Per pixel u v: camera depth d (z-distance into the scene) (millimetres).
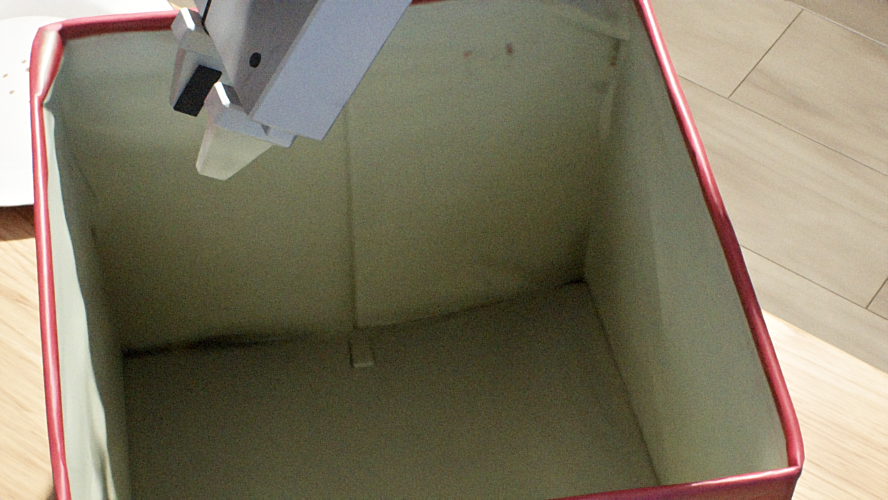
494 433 970
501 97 890
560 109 907
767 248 2002
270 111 688
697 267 788
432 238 978
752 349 726
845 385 1029
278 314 1002
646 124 840
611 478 934
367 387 1004
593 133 930
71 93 839
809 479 994
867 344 1931
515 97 892
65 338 751
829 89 2137
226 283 974
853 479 994
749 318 721
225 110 706
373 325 1036
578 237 1007
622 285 937
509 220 978
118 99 847
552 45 866
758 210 2032
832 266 1989
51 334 709
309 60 679
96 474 776
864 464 1000
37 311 1051
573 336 1009
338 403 996
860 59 2164
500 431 970
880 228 2020
